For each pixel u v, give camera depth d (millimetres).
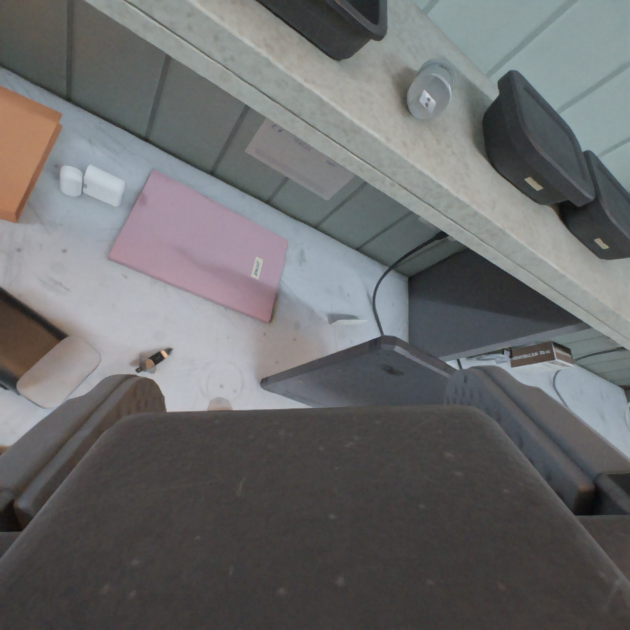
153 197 472
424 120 260
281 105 208
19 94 407
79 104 467
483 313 560
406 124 243
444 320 621
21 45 406
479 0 324
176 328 445
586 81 374
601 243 364
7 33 396
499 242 293
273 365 503
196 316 464
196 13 170
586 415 994
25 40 401
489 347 541
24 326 329
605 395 1109
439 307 641
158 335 430
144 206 461
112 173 461
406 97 256
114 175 417
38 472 61
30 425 340
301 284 578
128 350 407
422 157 241
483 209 268
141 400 93
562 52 353
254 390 476
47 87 450
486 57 364
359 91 223
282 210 607
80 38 392
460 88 321
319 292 594
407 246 656
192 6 167
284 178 543
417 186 250
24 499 56
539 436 68
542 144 272
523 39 347
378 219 600
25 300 368
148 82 429
